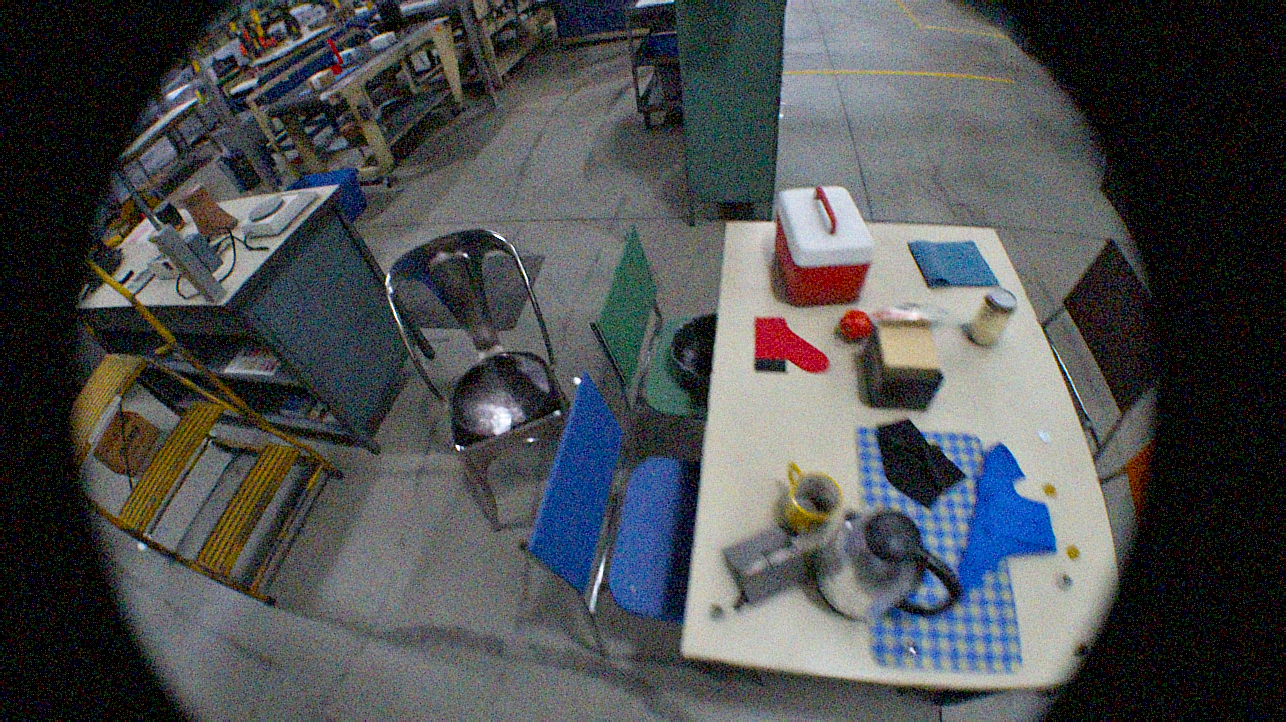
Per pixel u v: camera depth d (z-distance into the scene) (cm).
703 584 78.7
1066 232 219.6
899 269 117.3
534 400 149.0
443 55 402.9
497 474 186.1
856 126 315.6
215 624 162.2
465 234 140.4
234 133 338.2
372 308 192.8
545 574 158.3
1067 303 122.6
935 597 70.3
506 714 133.0
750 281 123.0
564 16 520.3
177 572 179.0
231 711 140.3
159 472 147.9
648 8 286.6
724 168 236.6
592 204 300.2
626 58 480.8
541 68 506.1
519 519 172.5
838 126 318.8
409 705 137.7
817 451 90.3
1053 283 199.7
